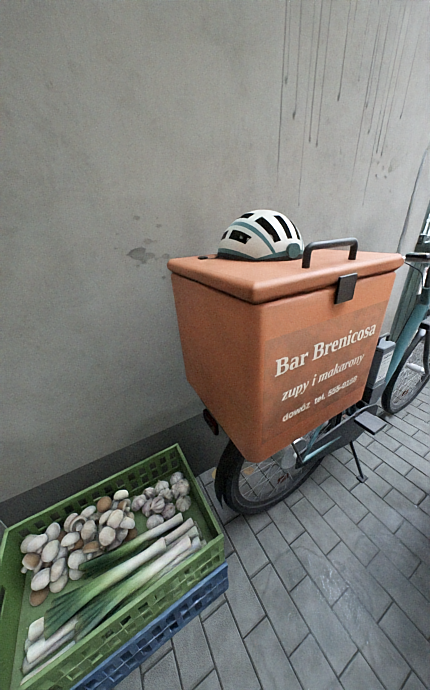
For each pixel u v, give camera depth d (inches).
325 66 30.20
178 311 25.42
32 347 25.11
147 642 26.19
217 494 32.42
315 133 33.01
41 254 22.68
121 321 28.87
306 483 45.45
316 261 17.82
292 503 42.33
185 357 28.02
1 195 19.93
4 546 26.66
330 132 34.19
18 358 24.83
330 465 48.55
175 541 29.56
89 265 25.02
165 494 35.05
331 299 16.06
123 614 21.49
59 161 20.96
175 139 24.81
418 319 44.07
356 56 31.89
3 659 22.02
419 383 62.64
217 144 27.07
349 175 39.12
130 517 32.82
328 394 21.05
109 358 29.79
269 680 26.02
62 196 21.92
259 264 17.93
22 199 20.66
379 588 32.04
